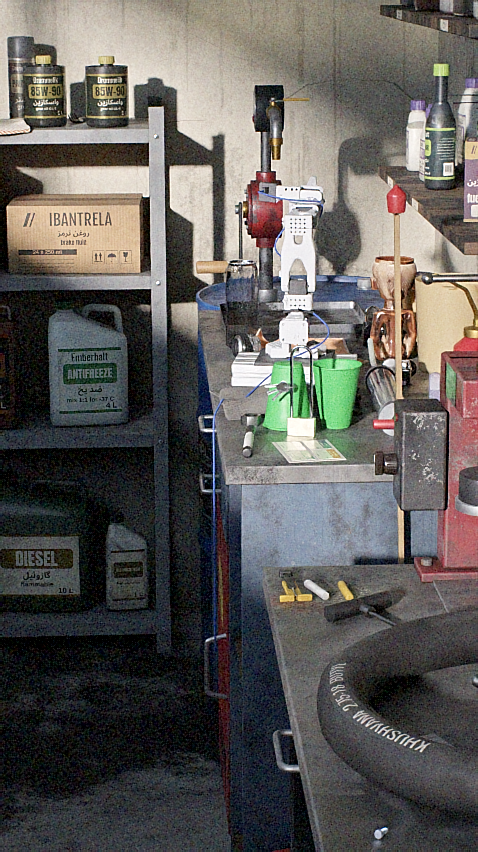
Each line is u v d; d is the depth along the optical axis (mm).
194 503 5130
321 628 2461
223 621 3751
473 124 3839
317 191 3858
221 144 4920
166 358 4687
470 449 2605
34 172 4913
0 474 4908
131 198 4773
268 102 4241
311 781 2008
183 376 5051
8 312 4757
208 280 4997
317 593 2580
